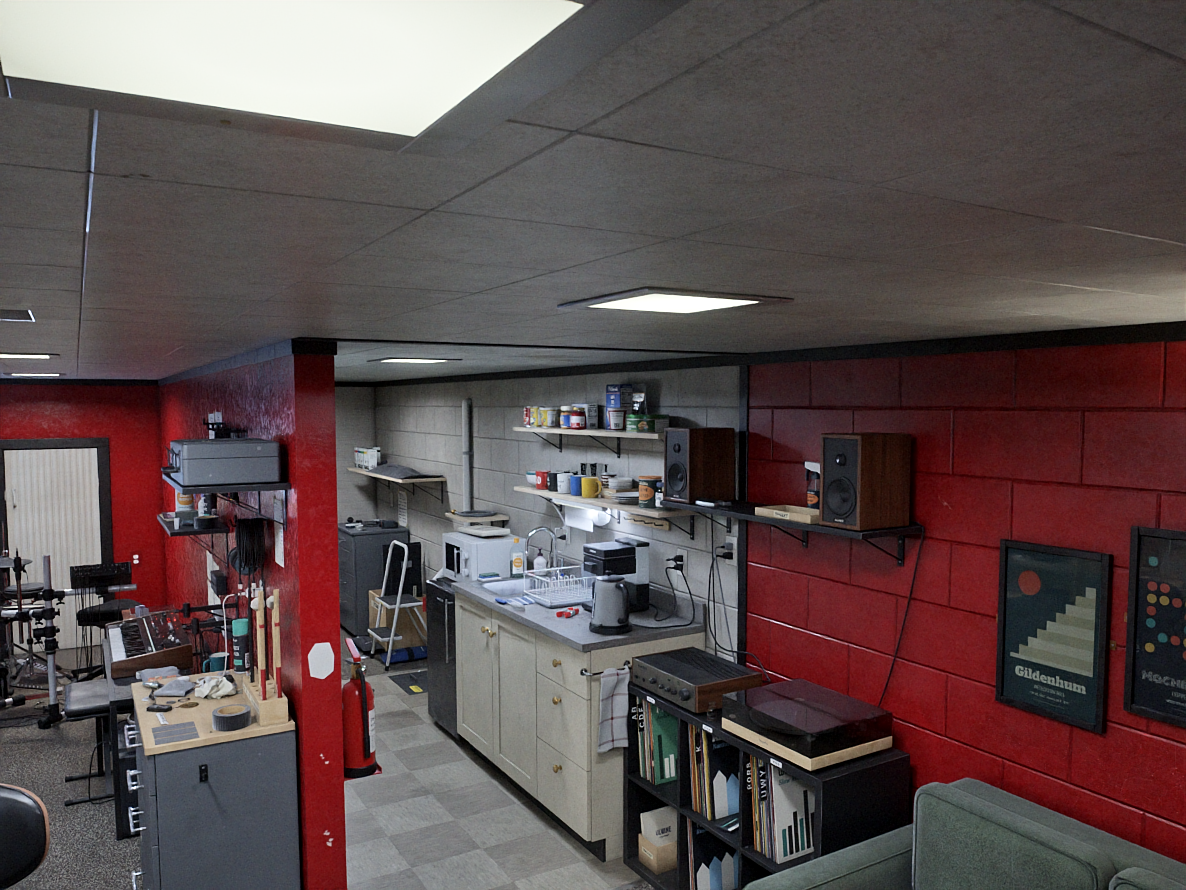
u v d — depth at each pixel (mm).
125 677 4013
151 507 6905
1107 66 516
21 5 423
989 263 1250
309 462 2700
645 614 3959
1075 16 452
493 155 707
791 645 3326
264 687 2760
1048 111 598
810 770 2615
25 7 425
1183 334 2101
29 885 3368
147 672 3941
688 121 623
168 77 521
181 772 2613
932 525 2758
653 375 4051
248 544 3050
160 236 1035
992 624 2586
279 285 1477
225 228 991
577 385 4660
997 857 2218
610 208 903
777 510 2970
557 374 4830
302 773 2770
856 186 810
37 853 2290
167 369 4919
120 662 3992
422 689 5768
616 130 643
